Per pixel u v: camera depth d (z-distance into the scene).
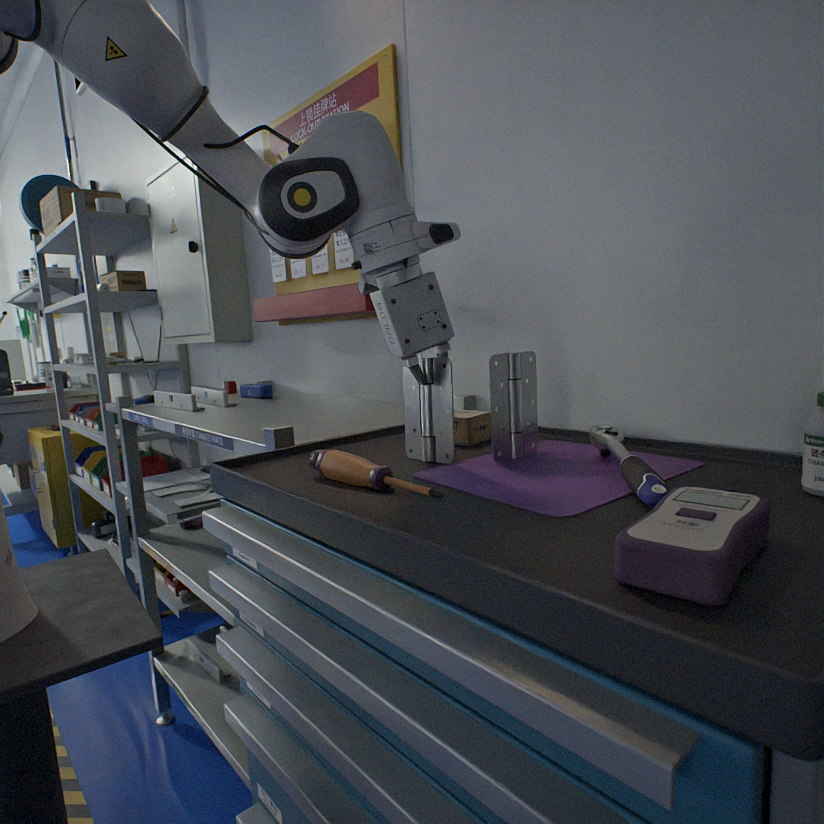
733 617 0.337
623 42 0.833
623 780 0.296
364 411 1.212
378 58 1.216
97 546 2.720
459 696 0.441
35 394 3.344
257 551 0.611
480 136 1.053
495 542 0.473
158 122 0.636
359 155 0.641
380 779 0.495
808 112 0.679
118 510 2.210
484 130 1.045
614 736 0.298
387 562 0.486
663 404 0.861
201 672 1.537
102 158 2.879
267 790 0.779
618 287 0.890
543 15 0.924
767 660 0.294
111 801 1.396
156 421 1.303
